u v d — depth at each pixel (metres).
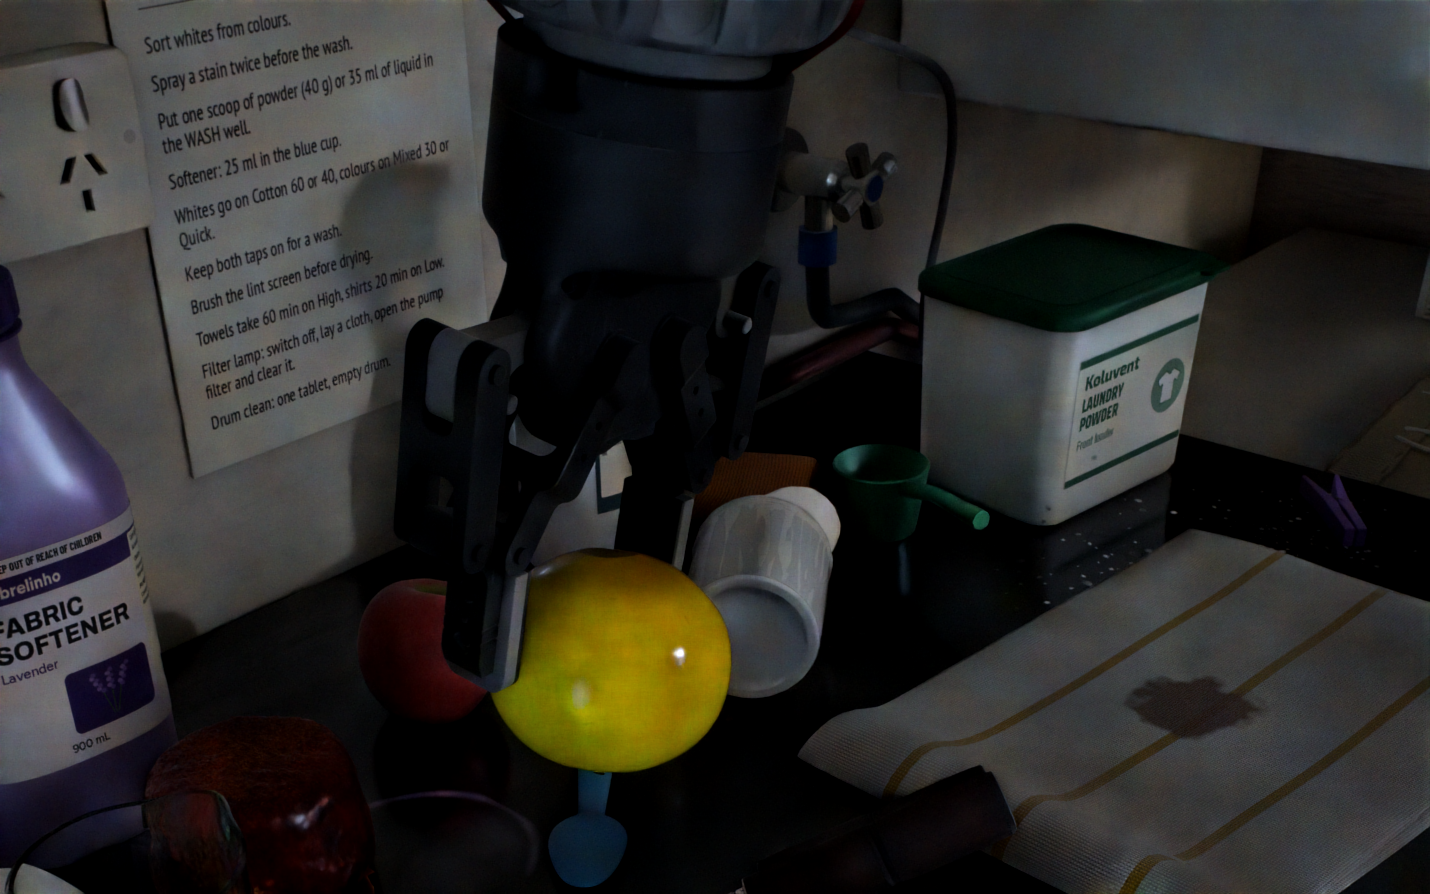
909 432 1.127
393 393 0.970
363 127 0.893
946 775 0.756
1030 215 1.394
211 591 0.929
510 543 0.451
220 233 0.853
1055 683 0.843
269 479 0.931
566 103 0.414
